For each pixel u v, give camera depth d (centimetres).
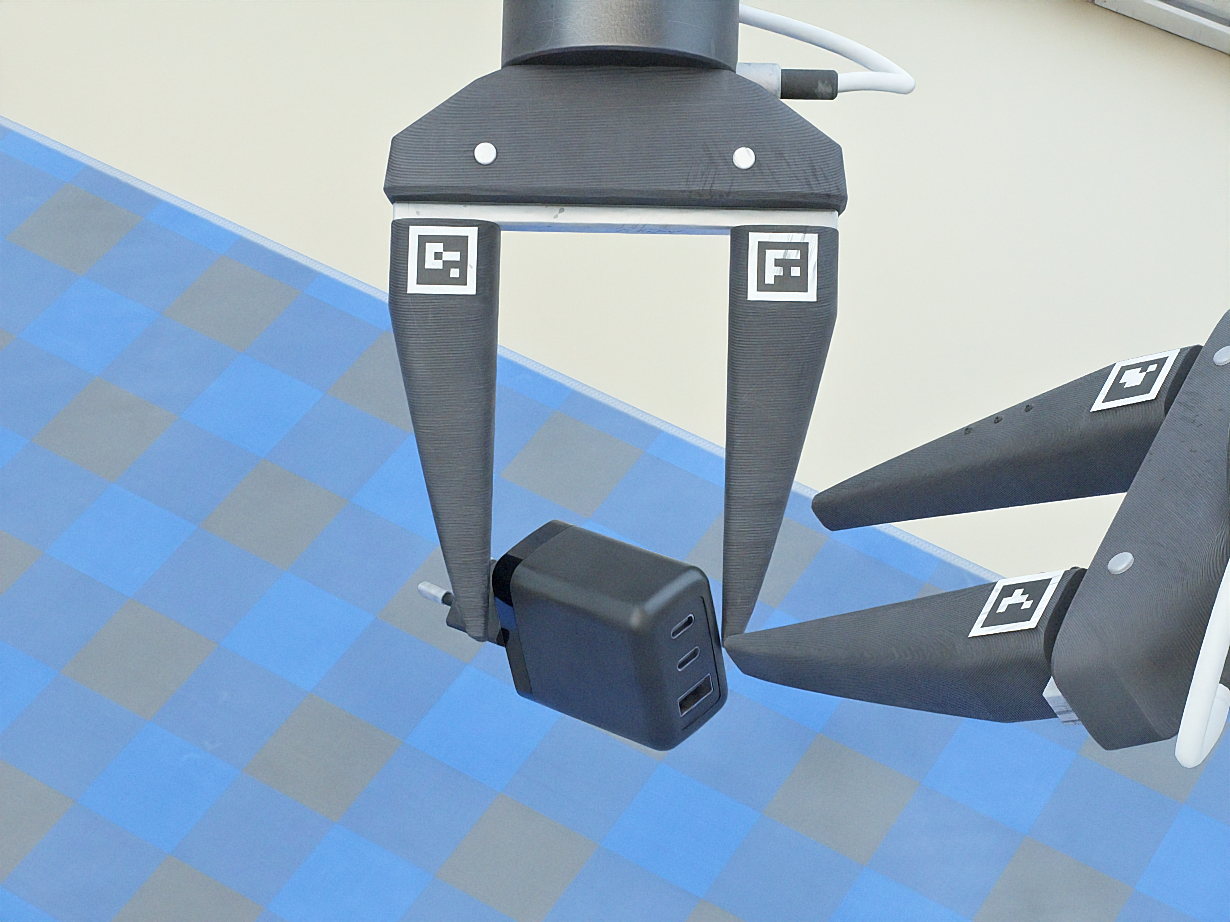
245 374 93.3
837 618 63.7
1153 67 104.3
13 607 86.6
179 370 93.4
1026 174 100.3
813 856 80.8
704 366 93.9
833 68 104.1
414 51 104.6
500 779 82.5
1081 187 99.9
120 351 94.0
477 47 104.7
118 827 81.2
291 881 80.1
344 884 80.0
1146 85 103.6
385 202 99.1
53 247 97.3
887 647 61.2
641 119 71.9
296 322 95.0
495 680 84.9
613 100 72.0
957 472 66.2
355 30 105.3
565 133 71.9
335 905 79.5
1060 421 64.1
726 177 71.7
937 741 83.5
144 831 81.2
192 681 84.8
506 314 95.4
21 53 104.3
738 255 72.0
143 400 92.5
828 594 87.2
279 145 101.0
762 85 73.0
